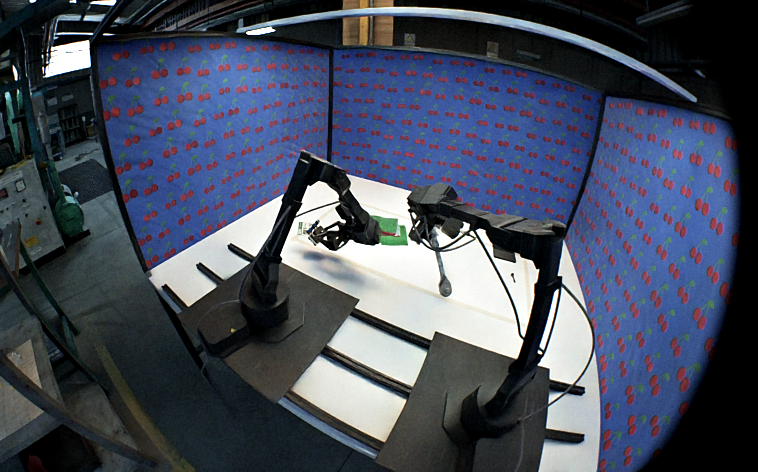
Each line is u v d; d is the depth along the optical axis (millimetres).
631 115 405
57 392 389
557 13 1753
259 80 1029
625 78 1456
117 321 1347
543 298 265
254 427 904
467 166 1188
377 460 320
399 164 1421
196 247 966
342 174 544
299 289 755
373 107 1381
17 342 455
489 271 813
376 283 807
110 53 519
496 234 333
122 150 650
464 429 336
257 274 613
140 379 1027
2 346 402
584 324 492
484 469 222
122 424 702
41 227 1612
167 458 678
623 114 460
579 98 698
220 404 993
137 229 756
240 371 506
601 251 554
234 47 869
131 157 682
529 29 369
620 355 262
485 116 1040
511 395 286
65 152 5721
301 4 3930
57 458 376
